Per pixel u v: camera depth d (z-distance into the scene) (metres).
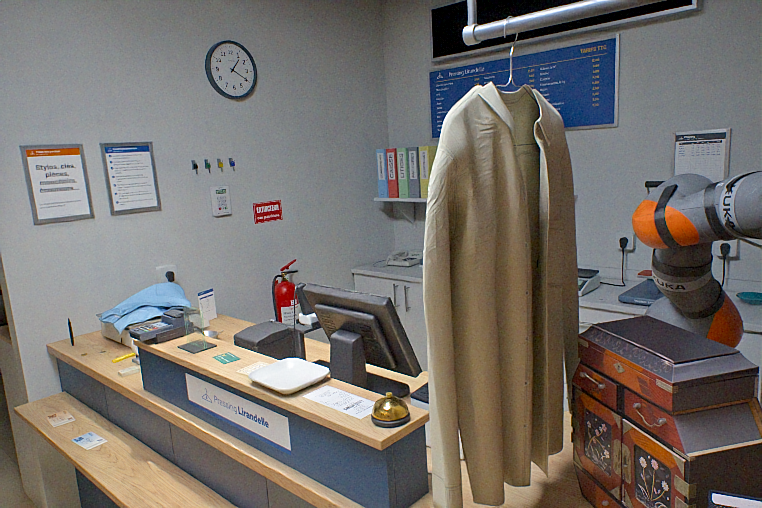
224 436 1.596
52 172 2.521
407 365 1.684
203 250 3.085
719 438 0.935
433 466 0.989
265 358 1.654
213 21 3.025
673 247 1.321
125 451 2.003
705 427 0.937
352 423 1.226
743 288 2.710
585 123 3.085
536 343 1.161
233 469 1.622
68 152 2.561
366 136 3.912
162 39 2.836
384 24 3.919
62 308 2.602
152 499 1.708
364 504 1.236
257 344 1.958
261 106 3.280
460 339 0.975
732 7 2.566
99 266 2.702
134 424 2.084
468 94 0.956
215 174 3.101
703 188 1.333
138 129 2.783
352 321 1.683
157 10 2.808
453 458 0.933
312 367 1.515
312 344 2.310
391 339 1.651
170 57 2.871
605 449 1.131
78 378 2.430
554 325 1.184
